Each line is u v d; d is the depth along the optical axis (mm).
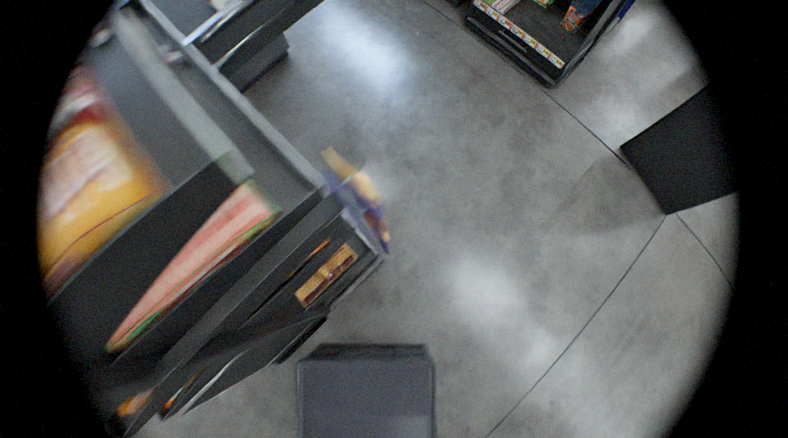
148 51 260
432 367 1103
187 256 357
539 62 1605
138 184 229
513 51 1670
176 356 366
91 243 201
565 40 1518
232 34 840
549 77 1630
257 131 457
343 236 695
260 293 544
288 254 386
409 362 1109
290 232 392
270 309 681
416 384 1098
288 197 435
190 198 234
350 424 1078
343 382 1109
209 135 234
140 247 225
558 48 1509
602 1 1348
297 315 961
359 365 1115
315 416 1088
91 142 220
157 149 260
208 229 369
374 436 1067
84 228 199
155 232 228
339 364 1118
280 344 1120
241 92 1715
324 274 1106
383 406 1087
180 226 248
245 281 381
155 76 244
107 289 224
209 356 468
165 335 367
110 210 200
